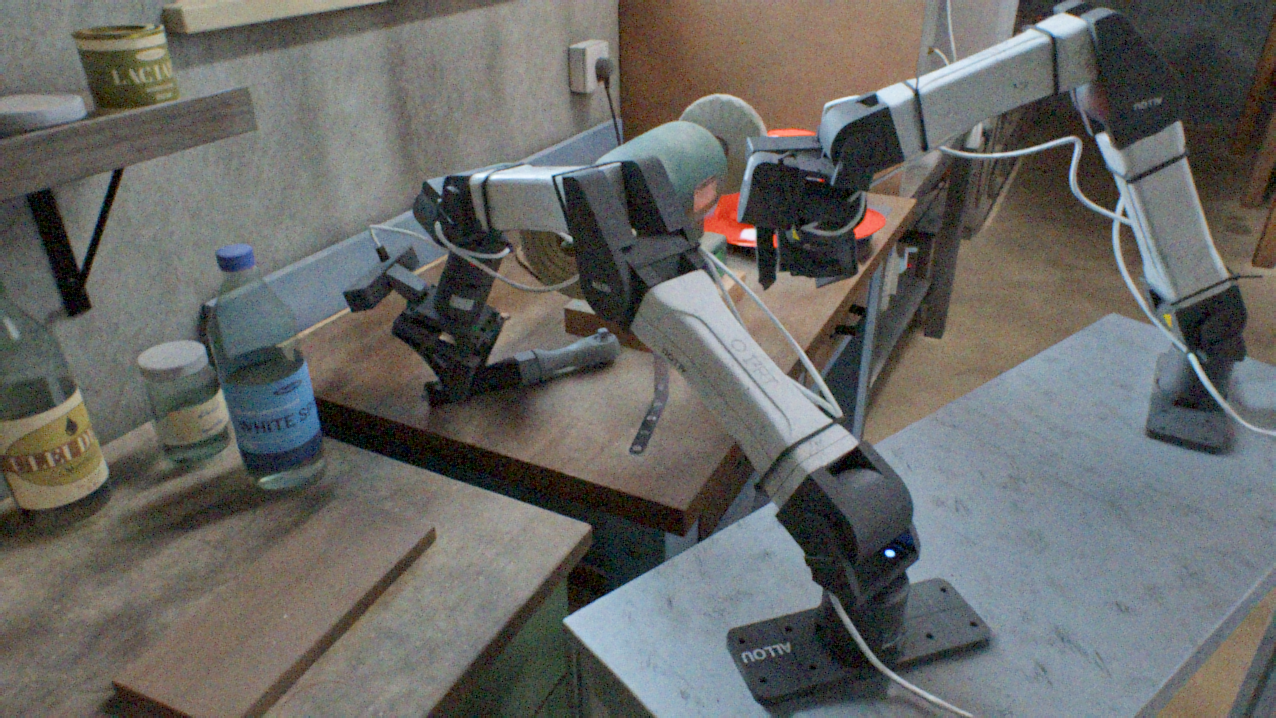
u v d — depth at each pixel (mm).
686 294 714
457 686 726
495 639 766
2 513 922
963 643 684
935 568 772
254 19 1055
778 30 1717
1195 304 912
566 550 861
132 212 1003
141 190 1007
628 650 693
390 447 1130
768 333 1217
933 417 984
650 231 758
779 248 980
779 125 1797
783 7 1694
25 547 875
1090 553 787
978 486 873
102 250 982
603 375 1119
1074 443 937
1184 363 964
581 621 721
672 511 889
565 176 721
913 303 2931
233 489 952
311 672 733
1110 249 3854
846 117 844
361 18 1239
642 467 945
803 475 637
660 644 698
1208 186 4585
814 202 874
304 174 1208
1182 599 738
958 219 2923
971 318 3280
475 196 870
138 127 759
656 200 745
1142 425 966
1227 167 4865
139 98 795
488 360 1157
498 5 1500
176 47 1008
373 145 1310
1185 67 5577
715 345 690
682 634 707
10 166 678
